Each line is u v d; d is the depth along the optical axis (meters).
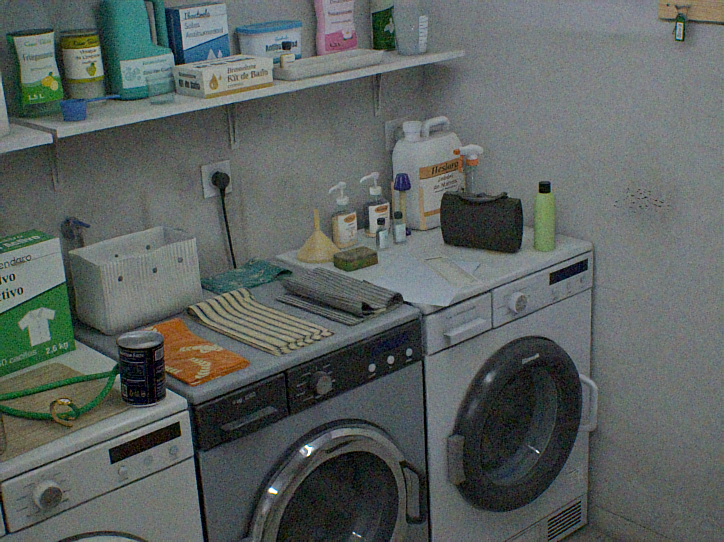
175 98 2.467
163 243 2.627
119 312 2.418
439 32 3.084
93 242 2.602
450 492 2.702
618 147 2.736
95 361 2.301
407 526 2.556
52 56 2.345
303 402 2.308
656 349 2.815
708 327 2.680
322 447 2.319
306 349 2.300
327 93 2.963
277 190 2.926
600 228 2.846
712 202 2.580
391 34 2.939
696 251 2.648
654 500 2.954
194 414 2.146
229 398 2.176
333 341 2.334
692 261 2.664
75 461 1.977
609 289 2.877
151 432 2.071
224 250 2.857
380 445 2.428
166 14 2.543
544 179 2.942
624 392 2.932
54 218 2.523
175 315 2.522
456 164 3.032
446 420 2.631
